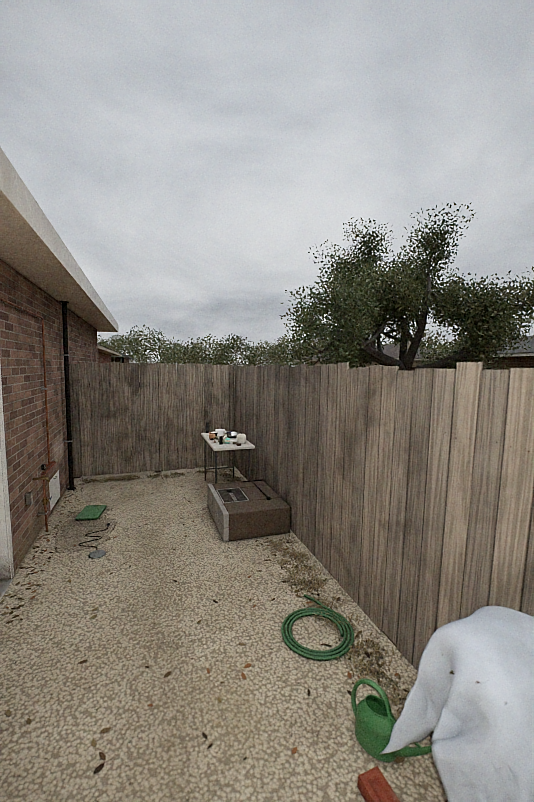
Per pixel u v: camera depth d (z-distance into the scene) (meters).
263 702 1.887
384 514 2.329
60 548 3.446
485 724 0.949
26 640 2.271
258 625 2.470
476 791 0.942
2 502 2.843
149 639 2.318
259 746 1.657
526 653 1.038
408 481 2.115
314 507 3.315
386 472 2.304
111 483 5.385
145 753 1.612
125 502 4.653
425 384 1.972
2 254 2.732
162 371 5.798
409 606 2.116
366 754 1.624
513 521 1.494
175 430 5.960
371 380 2.443
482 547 1.640
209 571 3.121
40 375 3.934
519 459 1.467
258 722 1.775
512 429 1.494
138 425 5.764
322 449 3.148
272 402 4.363
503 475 1.536
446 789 1.008
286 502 3.998
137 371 5.676
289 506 3.855
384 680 2.032
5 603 2.621
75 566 3.144
